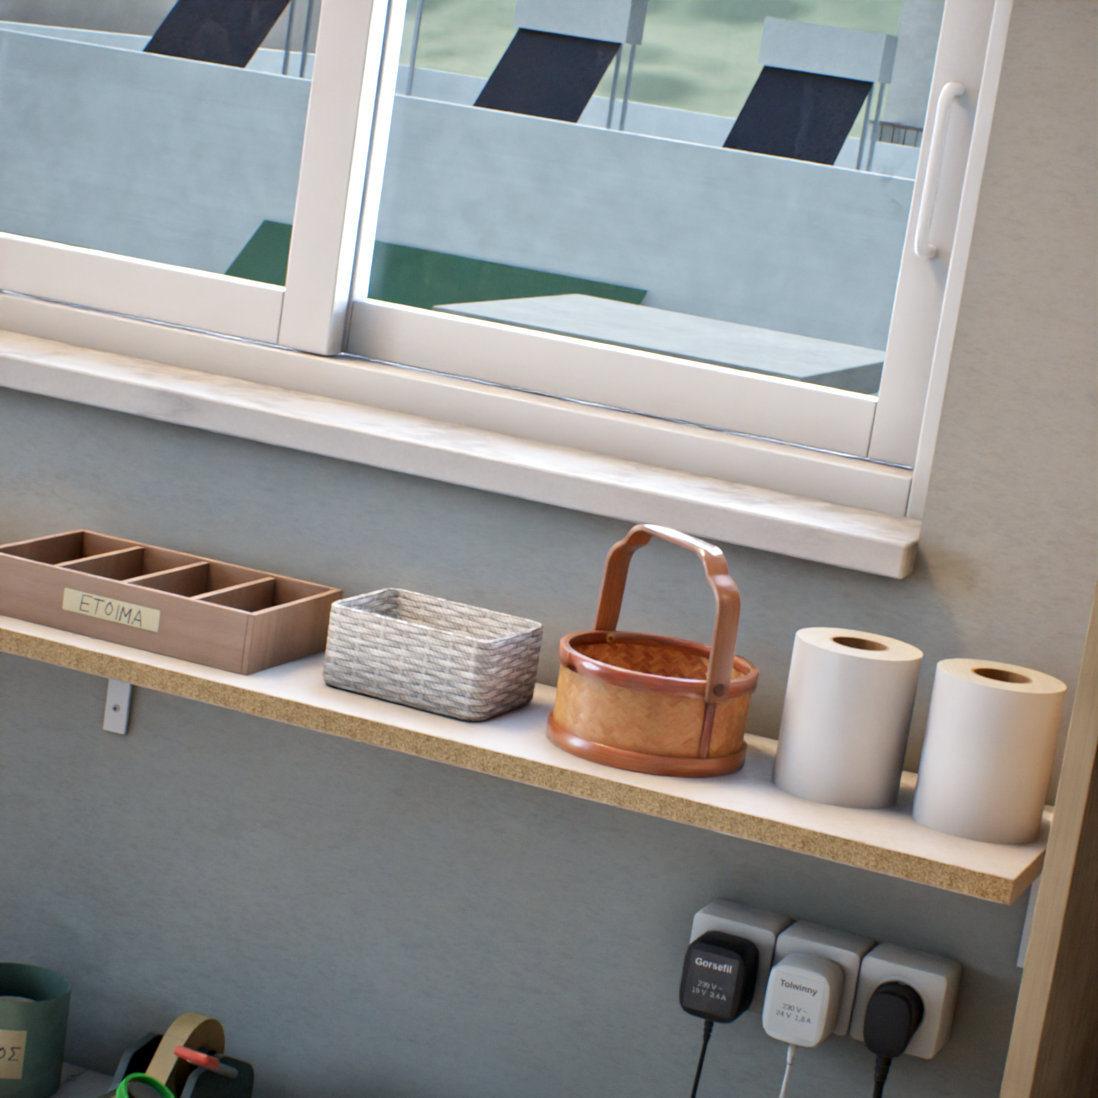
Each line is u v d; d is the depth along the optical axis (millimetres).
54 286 2338
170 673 1984
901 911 2030
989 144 1937
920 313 2105
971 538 1977
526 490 2064
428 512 2128
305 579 2174
